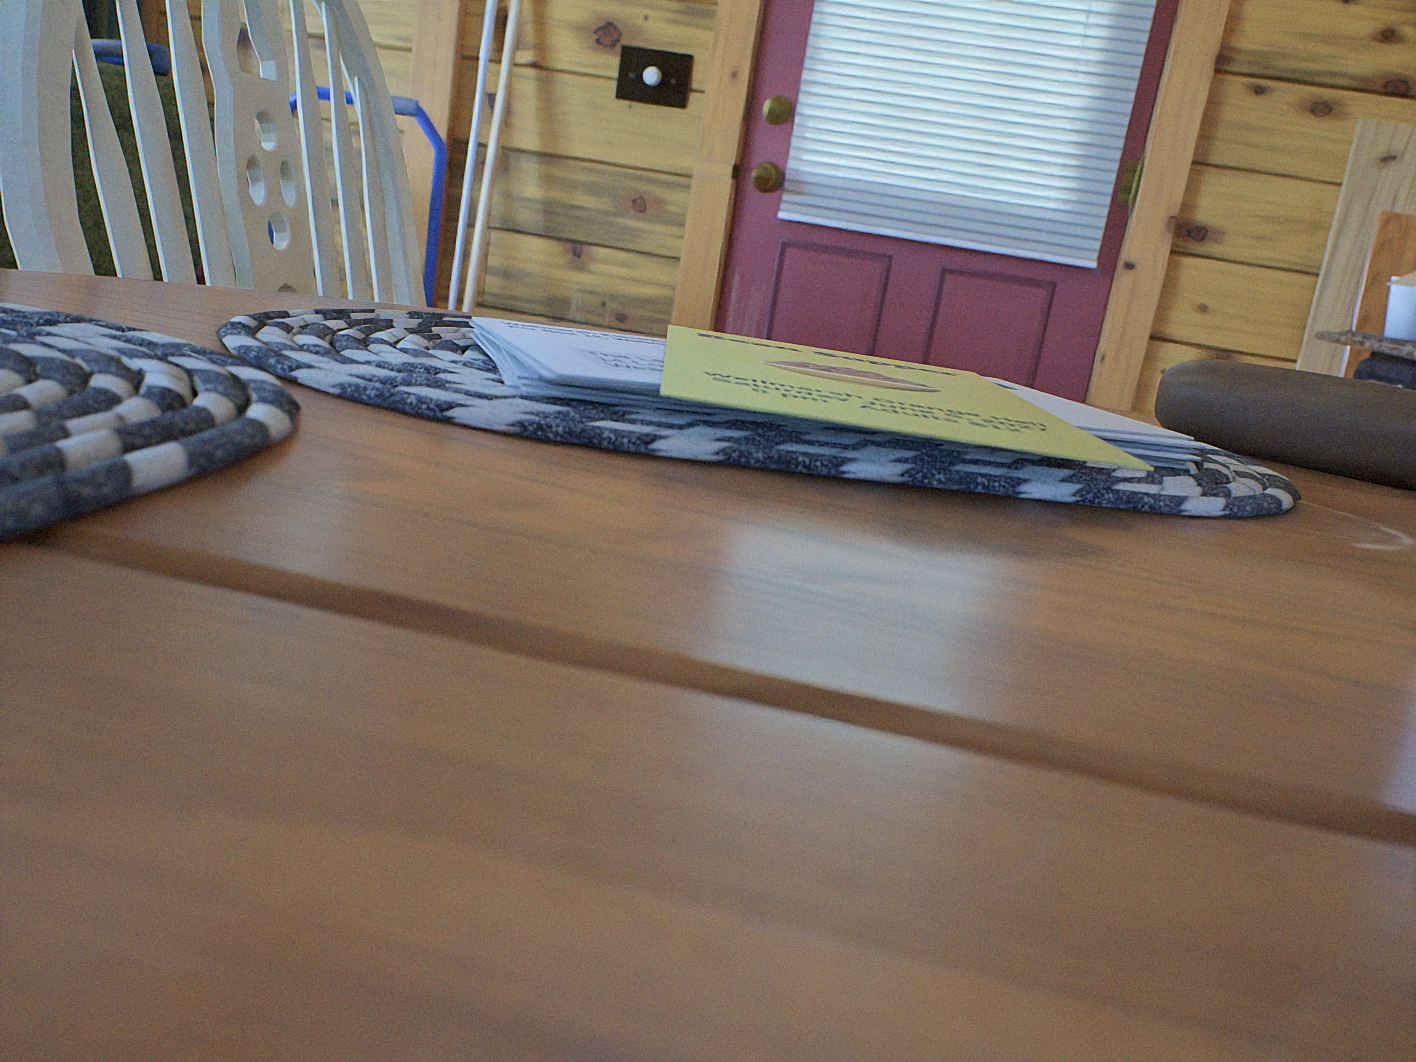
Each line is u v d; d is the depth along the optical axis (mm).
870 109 2556
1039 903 129
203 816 120
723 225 2666
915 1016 106
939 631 218
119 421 253
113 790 122
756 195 2657
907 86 2529
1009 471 367
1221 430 545
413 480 264
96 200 1895
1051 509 348
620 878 121
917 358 2668
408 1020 96
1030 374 2628
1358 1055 111
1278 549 343
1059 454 340
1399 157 2392
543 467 297
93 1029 89
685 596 214
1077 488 358
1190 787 172
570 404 360
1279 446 533
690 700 168
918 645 208
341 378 344
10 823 113
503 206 2767
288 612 177
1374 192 2408
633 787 140
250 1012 94
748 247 2684
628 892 119
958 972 114
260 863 114
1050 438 368
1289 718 201
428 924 108
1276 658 235
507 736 148
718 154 2636
